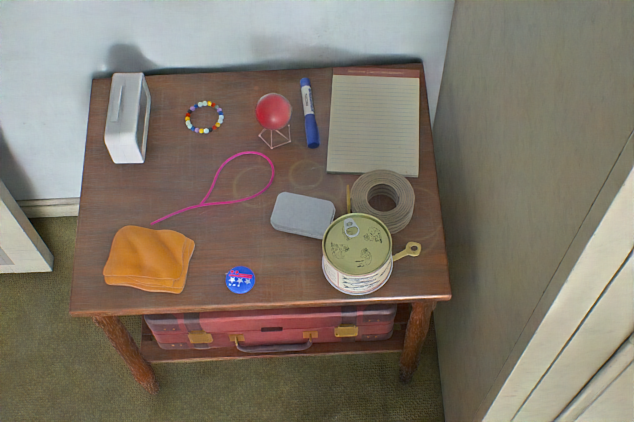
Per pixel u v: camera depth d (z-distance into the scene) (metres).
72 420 1.742
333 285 1.307
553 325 0.945
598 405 1.253
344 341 1.679
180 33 1.437
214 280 1.318
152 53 1.480
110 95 1.388
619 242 0.761
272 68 1.531
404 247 1.337
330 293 1.303
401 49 1.499
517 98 1.000
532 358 1.047
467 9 1.285
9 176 1.821
